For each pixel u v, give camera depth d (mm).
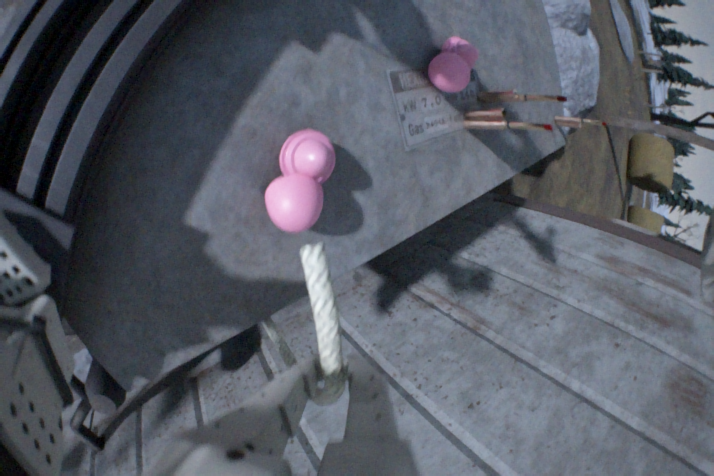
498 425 418
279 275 221
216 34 138
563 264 707
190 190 168
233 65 153
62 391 71
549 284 666
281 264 219
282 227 182
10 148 80
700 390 203
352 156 219
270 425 74
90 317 150
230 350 814
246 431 67
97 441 511
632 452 234
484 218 1072
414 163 252
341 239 239
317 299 99
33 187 83
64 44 80
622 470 221
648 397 291
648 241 609
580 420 347
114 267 154
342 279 991
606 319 499
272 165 191
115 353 167
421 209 273
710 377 201
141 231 158
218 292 199
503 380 494
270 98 173
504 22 255
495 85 277
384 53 200
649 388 304
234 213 188
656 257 548
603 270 619
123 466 463
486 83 268
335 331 101
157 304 177
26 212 81
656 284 483
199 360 803
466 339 619
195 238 179
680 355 301
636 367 358
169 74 134
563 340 508
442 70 205
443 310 735
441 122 252
